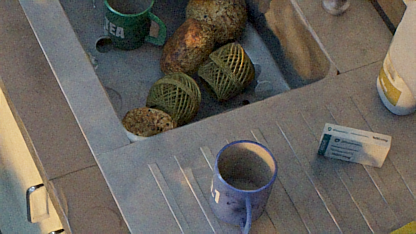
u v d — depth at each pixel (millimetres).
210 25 1929
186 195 1636
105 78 1937
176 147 1677
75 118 1710
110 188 1644
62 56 1763
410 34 1281
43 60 1764
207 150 1671
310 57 1811
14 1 1823
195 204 1629
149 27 1944
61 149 1683
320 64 1785
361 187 1638
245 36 1976
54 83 1743
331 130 1622
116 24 1909
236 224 1604
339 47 1762
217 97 1906
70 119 1709
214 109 1902
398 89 1653
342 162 1659
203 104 1907
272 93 1916
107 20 1921
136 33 1924
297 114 1702
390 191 1634
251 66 1861
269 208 1621
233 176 1638
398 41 1314
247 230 1540
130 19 1889
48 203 1827
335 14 1791
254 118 1700
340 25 1783
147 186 1645
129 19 1888
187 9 1965
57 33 1785
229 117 1701
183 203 1630
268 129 1690
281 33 1885
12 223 2273
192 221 1615
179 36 1884
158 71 1942
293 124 1693
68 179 1657
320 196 1629
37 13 1805
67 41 1777
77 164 1670
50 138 1693
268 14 1910
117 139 1685
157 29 1987
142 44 1963
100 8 2012
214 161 1661
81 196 1643
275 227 1605
